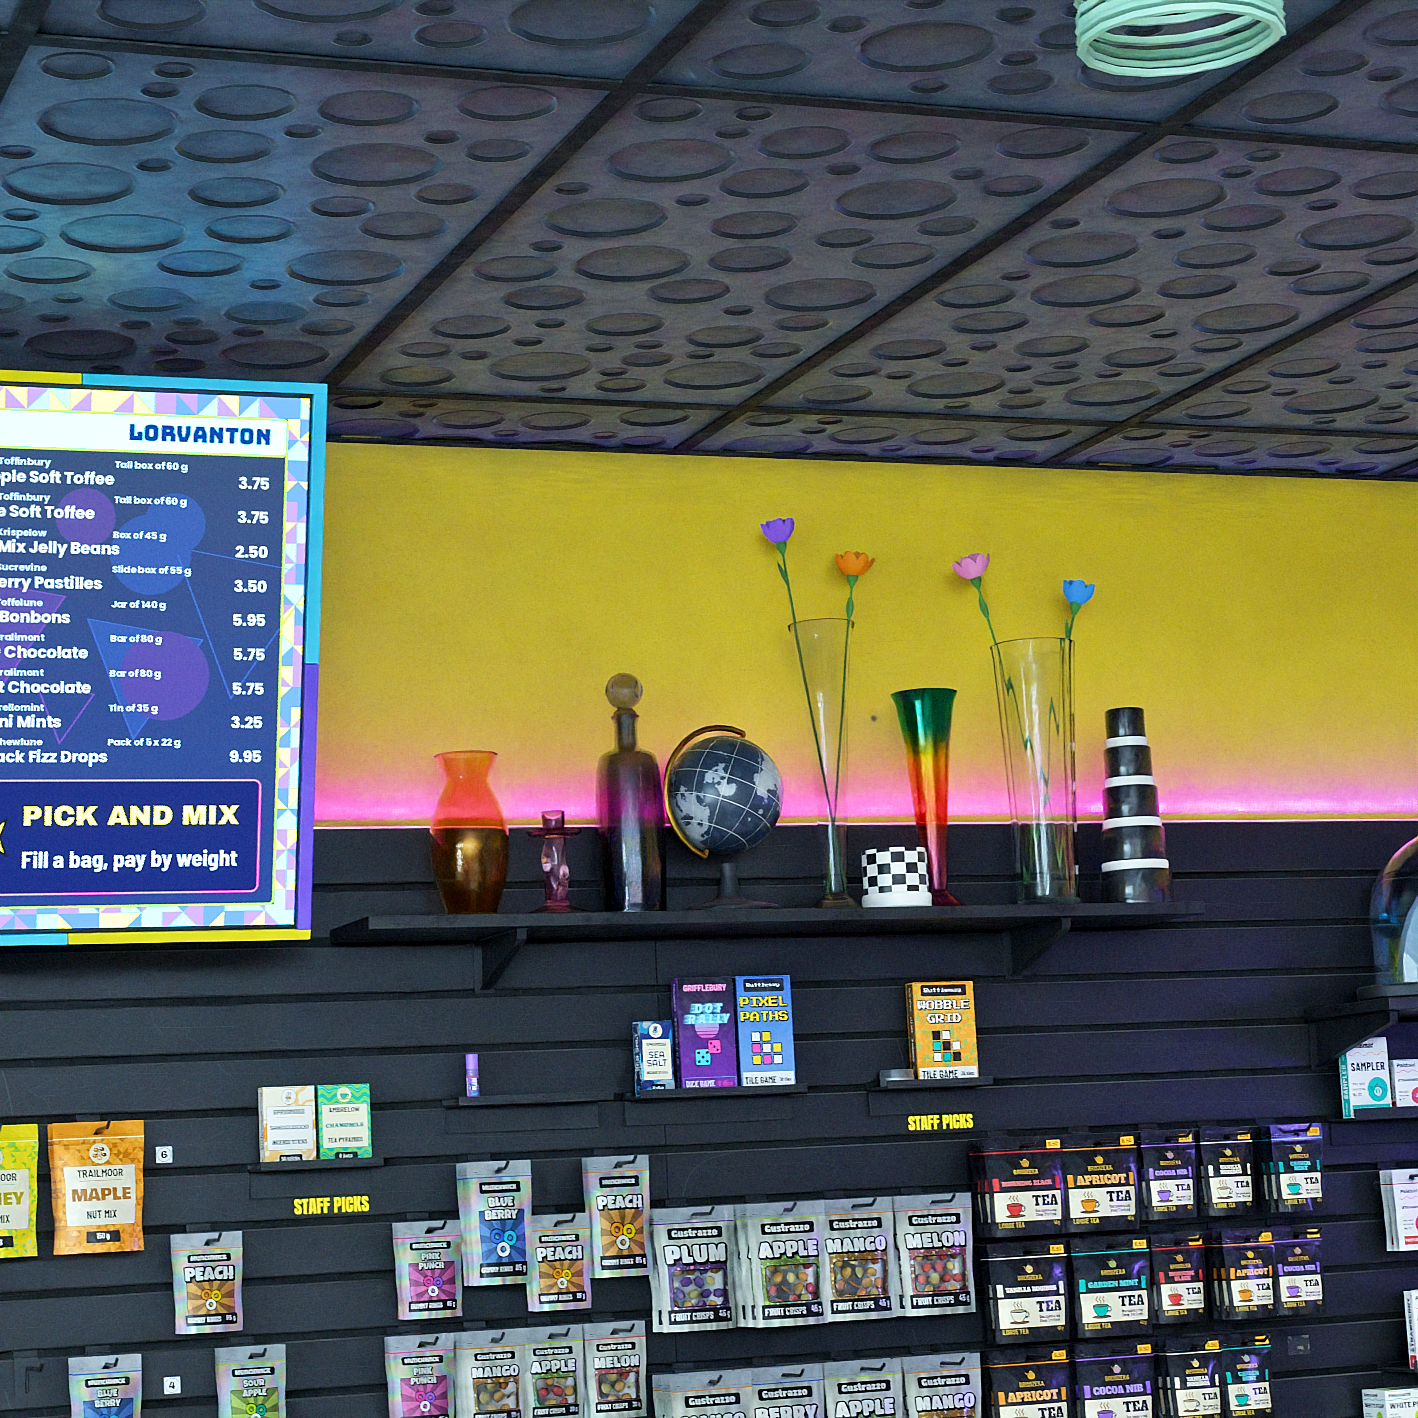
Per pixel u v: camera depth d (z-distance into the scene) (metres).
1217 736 5.180
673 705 4.854
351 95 3.332
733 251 3.943
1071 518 5.150
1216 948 5.094
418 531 4.755
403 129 3.432
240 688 4.206
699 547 4.911
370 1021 4.589
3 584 4.085
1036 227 3.894
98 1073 4.440
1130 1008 5.023
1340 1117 5.131
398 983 4.612
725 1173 4.741
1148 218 3.883
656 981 4.752
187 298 4.014
